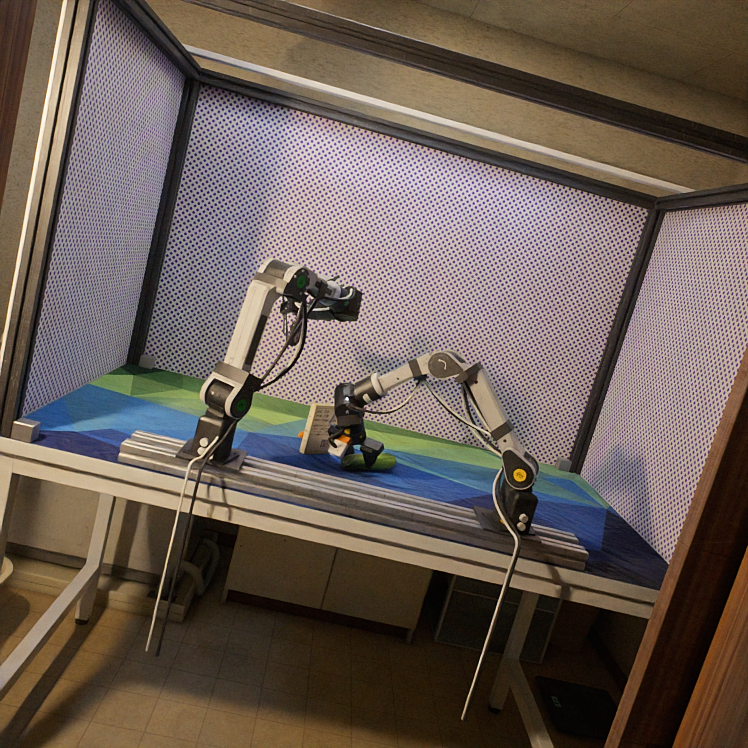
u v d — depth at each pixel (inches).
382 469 72.08
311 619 109.04
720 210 73.67
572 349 90.91
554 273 89.07
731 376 64.16
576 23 102.43
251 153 85.09
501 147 115.37
